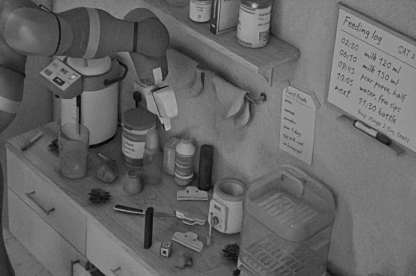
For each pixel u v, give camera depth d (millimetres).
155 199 3378
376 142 2767
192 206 3361
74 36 2720
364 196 2922
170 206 3350
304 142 3061
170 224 3261
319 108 2974
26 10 2651
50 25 2653
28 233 3671
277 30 3028
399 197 2815
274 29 3037
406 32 2643
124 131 3495
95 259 3329
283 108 3096
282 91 3081
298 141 3081
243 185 3240
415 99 2666
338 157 2965
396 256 2883
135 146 3492
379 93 2760
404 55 2656
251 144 3262
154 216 3292
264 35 2951
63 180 3429
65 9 3933
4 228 3200
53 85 3457
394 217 2850
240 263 2994
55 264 3566
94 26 2761
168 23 3439
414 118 2685
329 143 2979
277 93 3101
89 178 3453
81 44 2749
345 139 2923
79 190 3385
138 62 2887
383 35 2695
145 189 3425
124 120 3480
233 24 3042
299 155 3092
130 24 2802
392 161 2801
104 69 3526
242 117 3228
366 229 2951
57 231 3489
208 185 3436
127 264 3176
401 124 2727
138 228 3227
